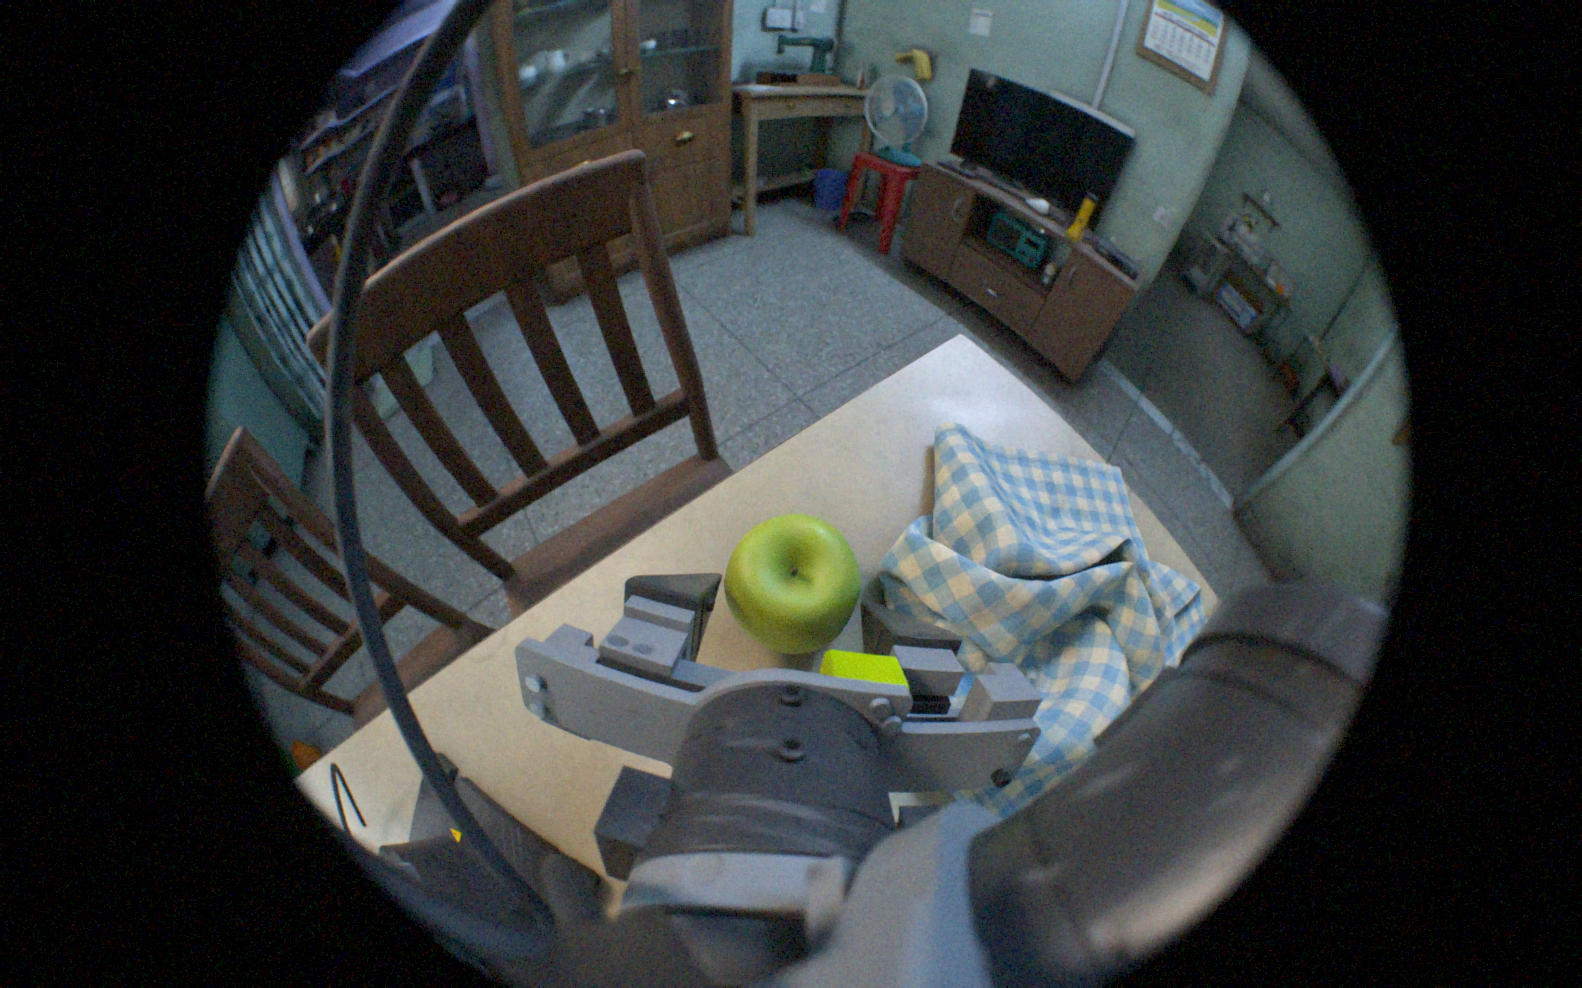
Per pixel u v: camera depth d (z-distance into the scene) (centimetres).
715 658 19.4
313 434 90.1
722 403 124.7
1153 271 113.1
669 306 40.6
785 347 140.8
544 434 112.7
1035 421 30.6
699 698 9.2
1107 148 86.4
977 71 101.7
